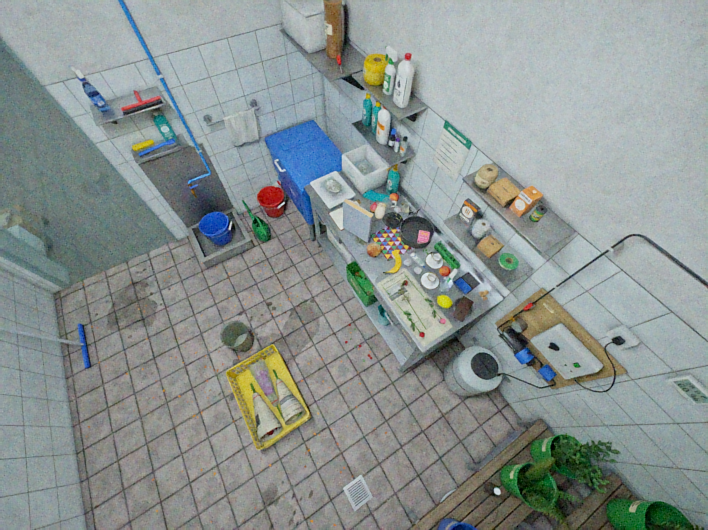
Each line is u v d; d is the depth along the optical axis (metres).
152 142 2.250
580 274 1.358
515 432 2.261
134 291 2.873
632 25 0.870
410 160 2.075
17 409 1.987
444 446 2.270
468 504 1.866
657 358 1.234
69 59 1.743
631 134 0.981
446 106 1.590
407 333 1.834
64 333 2.673
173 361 2.561
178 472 2.183
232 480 2.162
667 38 0.824
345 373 2.521
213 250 3.061
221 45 2.071
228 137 2.594
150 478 2.166
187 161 2.555
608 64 0.953
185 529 2.031
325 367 2.543
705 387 1.127
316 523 2.048
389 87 1.709
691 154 0.884
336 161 2.599
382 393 2.447
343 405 2.402
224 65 2.170
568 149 1.166
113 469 2.191
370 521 2.055
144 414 2.364
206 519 2.056
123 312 2.770
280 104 2.617
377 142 2.042
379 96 1.745
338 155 2.640
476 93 1.401
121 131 2.145
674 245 1.017
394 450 2.256
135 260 3.039
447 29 1.382
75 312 2.768
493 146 1.451
